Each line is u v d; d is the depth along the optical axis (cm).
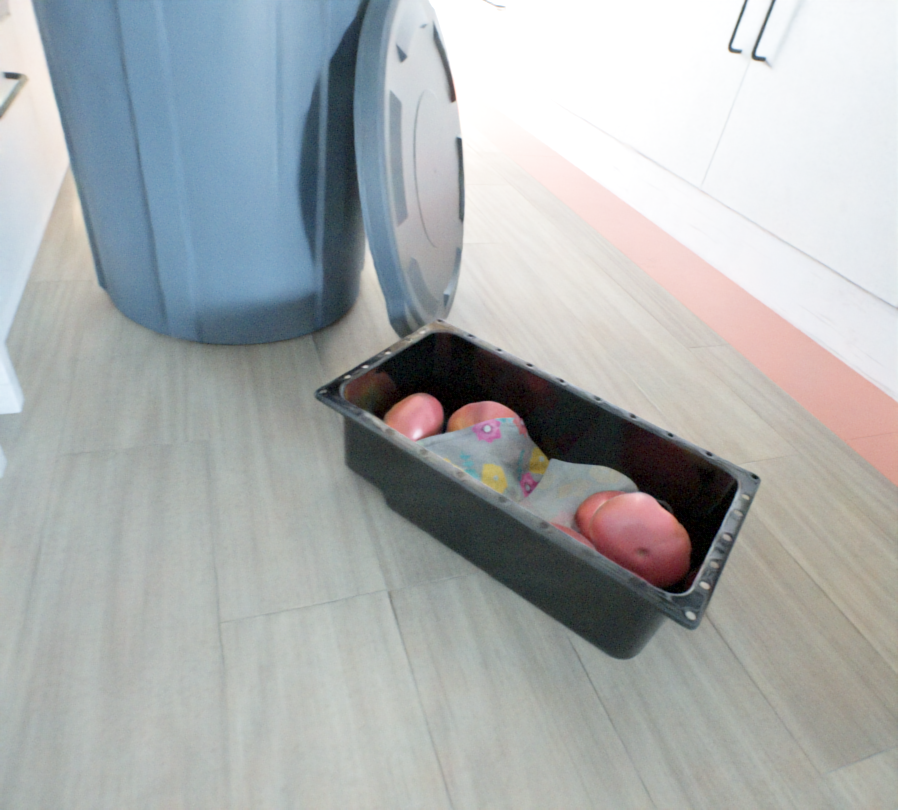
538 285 140.5
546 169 210.5
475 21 277.6
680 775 60.6
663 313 137.9
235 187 89.8
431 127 104.2
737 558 83.8
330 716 60.6
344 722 60.4
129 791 53.6
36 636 63.0
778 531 88.9
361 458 79.2
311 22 81.5
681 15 161.5
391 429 72.4
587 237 167.2
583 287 142.8
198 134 84.5
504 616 72.0
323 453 89.1
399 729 60.5
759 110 141.8
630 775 60.0
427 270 104.4
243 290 100.4
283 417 94.0
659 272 155.3
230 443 88.2
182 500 79.1
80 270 119.5
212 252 95.4
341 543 77.1
